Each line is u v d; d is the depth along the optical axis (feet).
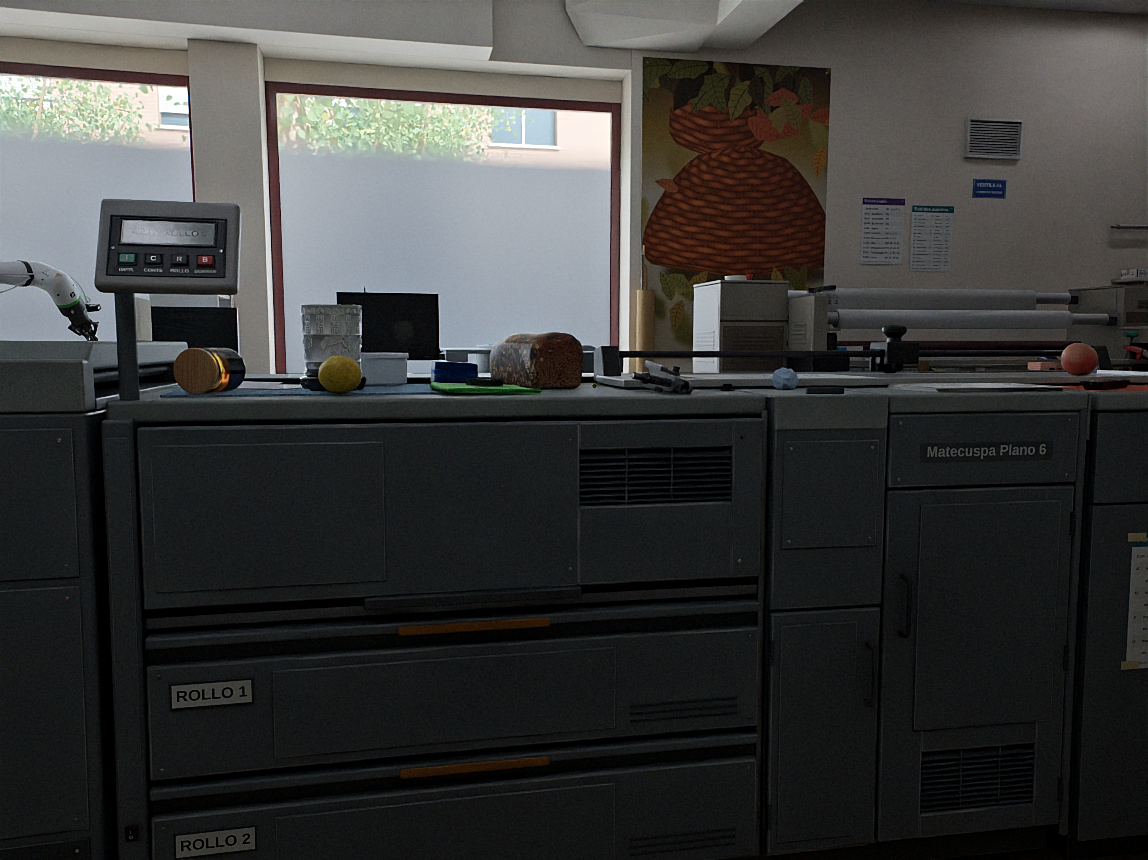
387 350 13.474
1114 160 20.710
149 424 5.501
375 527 5.462
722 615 6.043
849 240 19.638
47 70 17.017
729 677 6.032
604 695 5.858
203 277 5.110
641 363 18.498
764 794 6.235
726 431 5.863
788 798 6.193
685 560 5.893
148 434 5.169
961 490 6.243
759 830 6.272
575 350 6.710
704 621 6.022
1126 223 20.929
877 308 17.106
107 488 5.148
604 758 5.973
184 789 5.388
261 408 5.370
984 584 6.336
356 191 18.346
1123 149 20.727
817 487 6.016
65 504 5.111
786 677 6.104
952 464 6.209
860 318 15.985
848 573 6.133
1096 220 20.771
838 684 6.187
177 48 17.263
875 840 6.460
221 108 16.910
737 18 16.977
